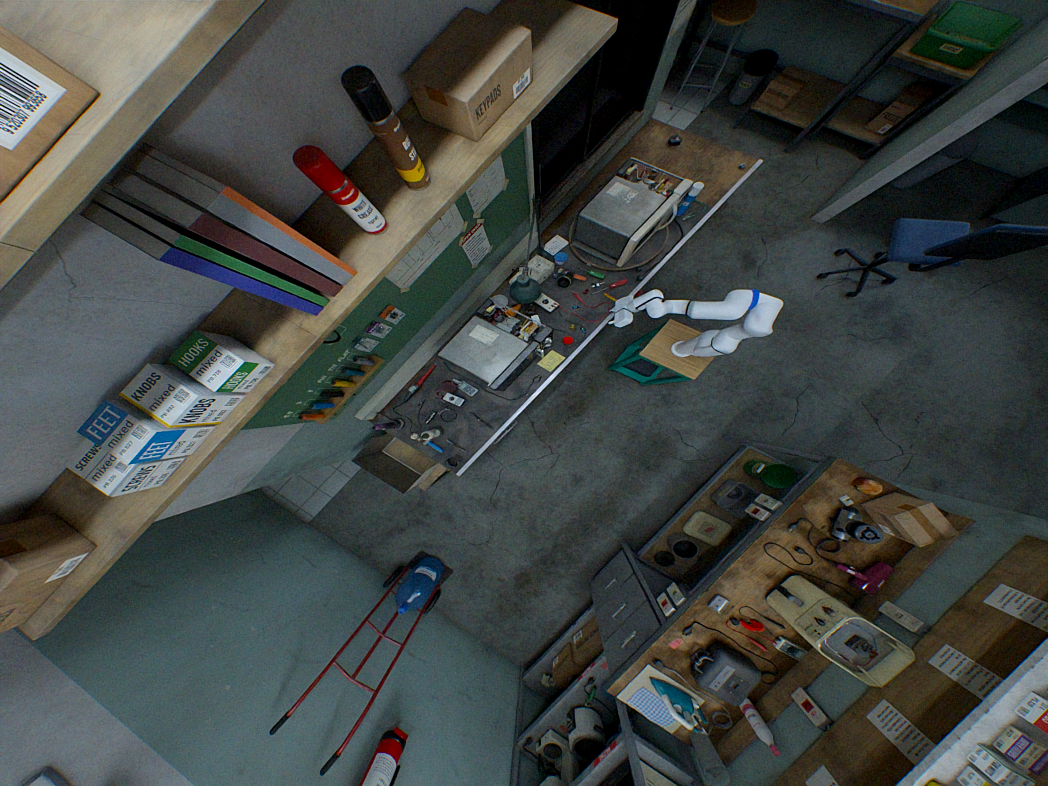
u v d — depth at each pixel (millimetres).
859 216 2231
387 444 1951
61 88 216
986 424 2052
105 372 538
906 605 1184
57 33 239
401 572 2383
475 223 1030
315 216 588
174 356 529
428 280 1066
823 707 1152
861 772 973
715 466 2206
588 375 2347
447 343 1269
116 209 351
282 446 1160
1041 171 2020
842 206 2070
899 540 1295
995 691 810
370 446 1724
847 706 1108
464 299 1427
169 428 509
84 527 590
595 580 2092
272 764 1236
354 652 1773
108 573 1541
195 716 1251
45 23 241
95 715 1133
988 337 2089
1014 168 2111
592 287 1485
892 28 1831
